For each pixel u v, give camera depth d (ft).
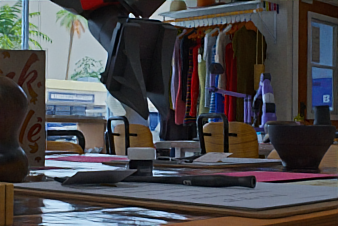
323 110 12.622
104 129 21.708
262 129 14.261
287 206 1.772
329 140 4.061
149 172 2.543
